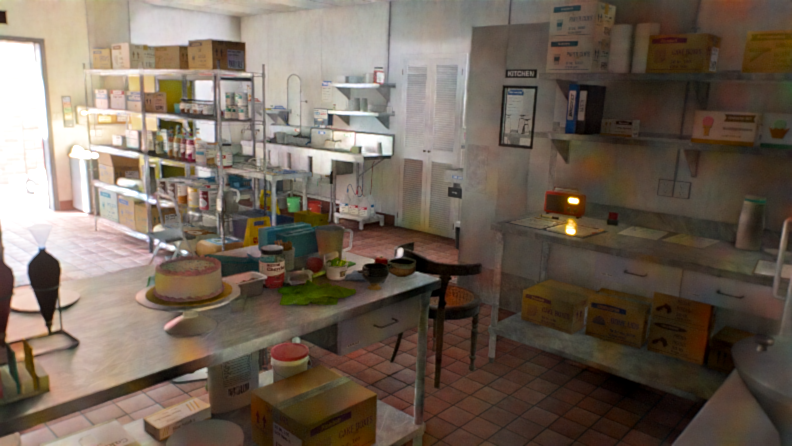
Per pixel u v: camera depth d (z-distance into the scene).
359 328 2.163
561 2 5.763
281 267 2.226
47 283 1.616
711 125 3.119
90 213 7.622
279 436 2.248
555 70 3.627
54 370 1.533
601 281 3.895
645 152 3.594
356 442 2.330
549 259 4.128
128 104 5.980
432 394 3.324
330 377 2.493
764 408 0.857
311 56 8.284
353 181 8.063
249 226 4.915
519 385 3.468
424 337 2.470
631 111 3.616
